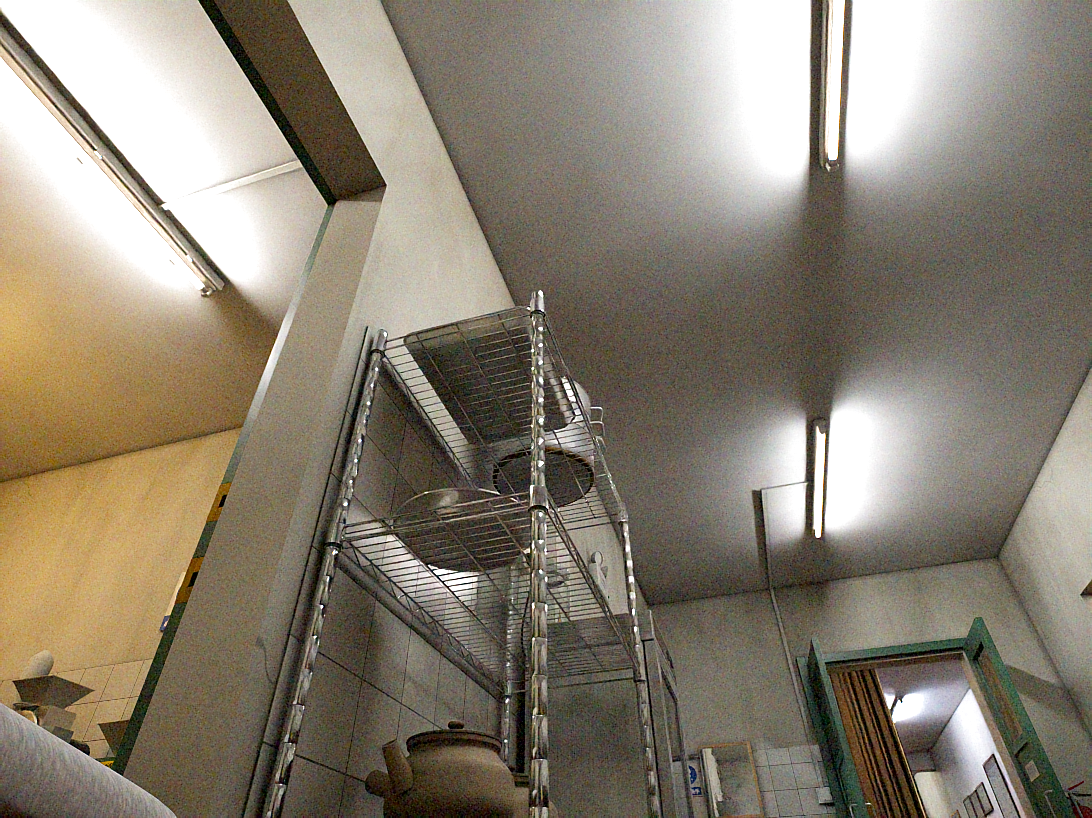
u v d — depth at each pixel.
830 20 1.966
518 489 1.873
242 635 0.919
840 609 4.865
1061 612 4.021
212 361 3.080
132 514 3.268
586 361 3.130
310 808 0.935
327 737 1.004
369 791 1.017
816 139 2.300
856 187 2.447
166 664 0.926
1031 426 3.589
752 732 4.521
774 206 2.502
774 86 2.156
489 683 1.683
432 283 1.889
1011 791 8.054
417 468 1.520
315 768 0.963
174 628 0.987
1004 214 2.550
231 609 0.955
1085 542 3.601
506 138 2.274
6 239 2.547
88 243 2.568
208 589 0.992
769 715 4.557
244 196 2.425
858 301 2.876
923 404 3.426
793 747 4.388
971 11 1.996
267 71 1.481
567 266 2.699
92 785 0.409
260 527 1.044
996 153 2.354
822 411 3.454
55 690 2.249
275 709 0.907
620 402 3.366
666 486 3.974
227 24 1.426
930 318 2.961
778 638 4.863
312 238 2.571
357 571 1.181
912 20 2.012
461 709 1.489
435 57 2.067
